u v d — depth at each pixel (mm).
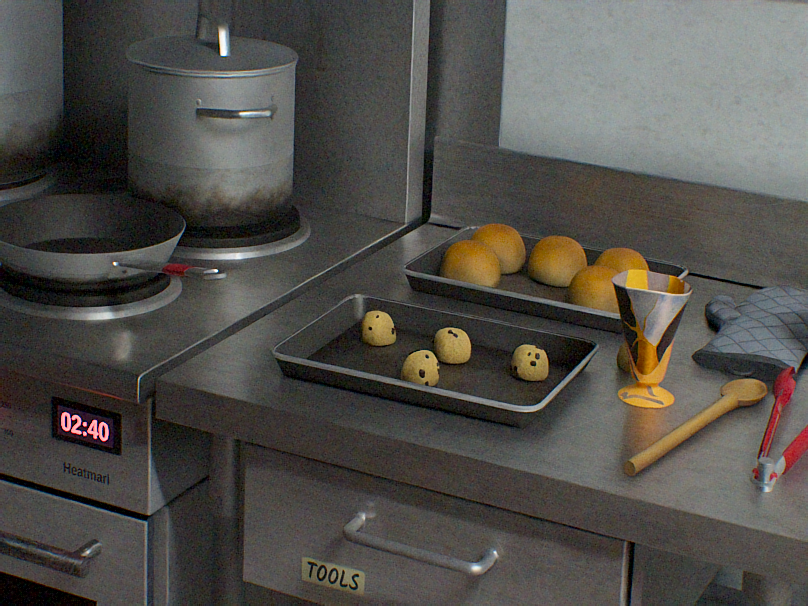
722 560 1826
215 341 2243
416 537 1992
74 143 2947
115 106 2898
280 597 2499
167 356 2157
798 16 2480
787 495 1880
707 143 2571
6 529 2255
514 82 2682
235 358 2162
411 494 1984
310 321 2206
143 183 2549
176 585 2237
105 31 2878
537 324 2329
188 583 2263
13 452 2231
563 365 2192
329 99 2725
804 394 2149
